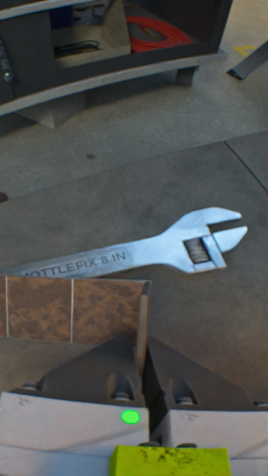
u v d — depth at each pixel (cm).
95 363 13.3
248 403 11.1
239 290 26.1
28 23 77.6
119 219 28.5
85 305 17.6
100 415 9.9
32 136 134.6
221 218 26.9
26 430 9.1
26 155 130.9
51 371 12.2
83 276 25.5
